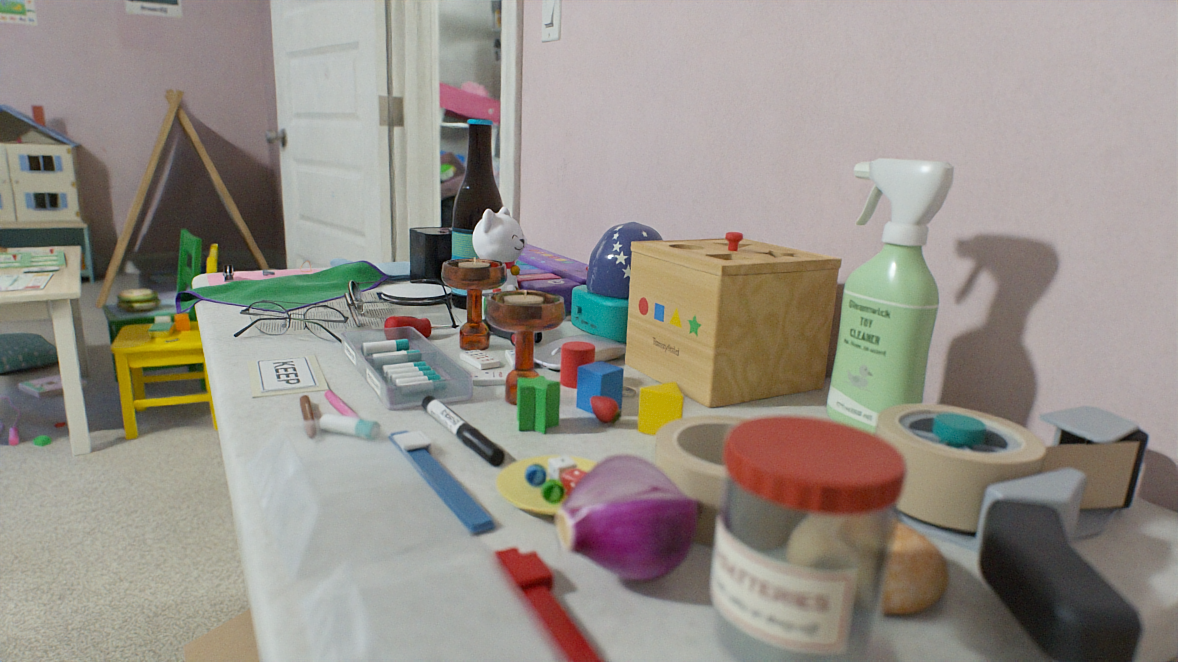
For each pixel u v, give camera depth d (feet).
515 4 4.606
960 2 2.136
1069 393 1.971
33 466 6.943
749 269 2.186
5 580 5.236
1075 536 1.560
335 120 8.150
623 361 2.689
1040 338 2.024
